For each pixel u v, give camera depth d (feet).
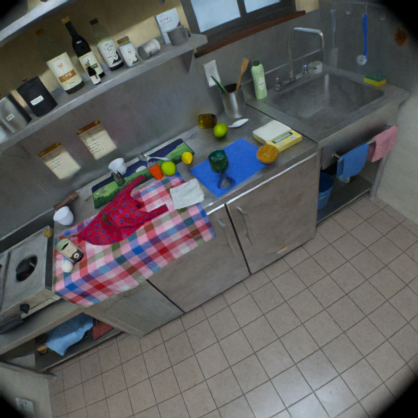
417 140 3.607
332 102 4.603
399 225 4.600
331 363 3.531
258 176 3.055
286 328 4.108
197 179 3.390
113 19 2.961
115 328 4.491
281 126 3.411
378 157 3.685
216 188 3.129
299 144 3.215
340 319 3.911
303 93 4.393
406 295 3.759
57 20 2.699
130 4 2.921
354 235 4.806
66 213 3.685
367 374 3.245
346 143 3.493
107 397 4.156
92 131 3.781
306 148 3.122
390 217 4.778
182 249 3.285
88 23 2.873
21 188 3.838
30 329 3.268
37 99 2.671
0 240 4.148
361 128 3.422
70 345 4.393
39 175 3.844
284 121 3.666
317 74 4.377
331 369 3.475
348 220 5.067
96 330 4.543
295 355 3.783
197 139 4.087
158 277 3.498
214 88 4.149
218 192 3.069
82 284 2.926
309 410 3.200
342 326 3.829
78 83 2.964
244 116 4.114
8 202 3.877
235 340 4.239
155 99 3.875
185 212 3.019
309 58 4.389
